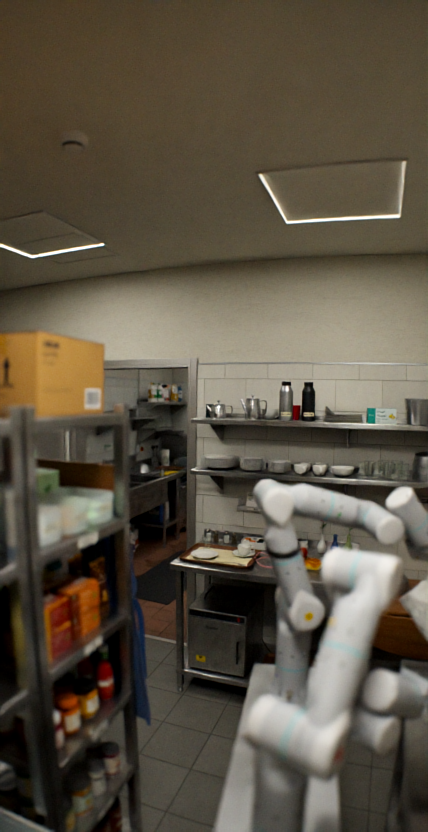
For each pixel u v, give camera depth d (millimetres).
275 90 1253
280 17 959
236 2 917
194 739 2367
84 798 1339
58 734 1227
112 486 1585
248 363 3157
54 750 1152
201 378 3278
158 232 2562
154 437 6988
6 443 1039
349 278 2905
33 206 2115
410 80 1154
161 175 1844
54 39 1021
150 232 2560
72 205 2132
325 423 2714
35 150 1585
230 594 3023
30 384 1166
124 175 1835
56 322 3683
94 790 1427
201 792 1977
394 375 2842
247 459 2947
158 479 5547
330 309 2960
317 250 2829
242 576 2610
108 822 1475
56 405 1250
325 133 1480
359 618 943
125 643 1562
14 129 1430
